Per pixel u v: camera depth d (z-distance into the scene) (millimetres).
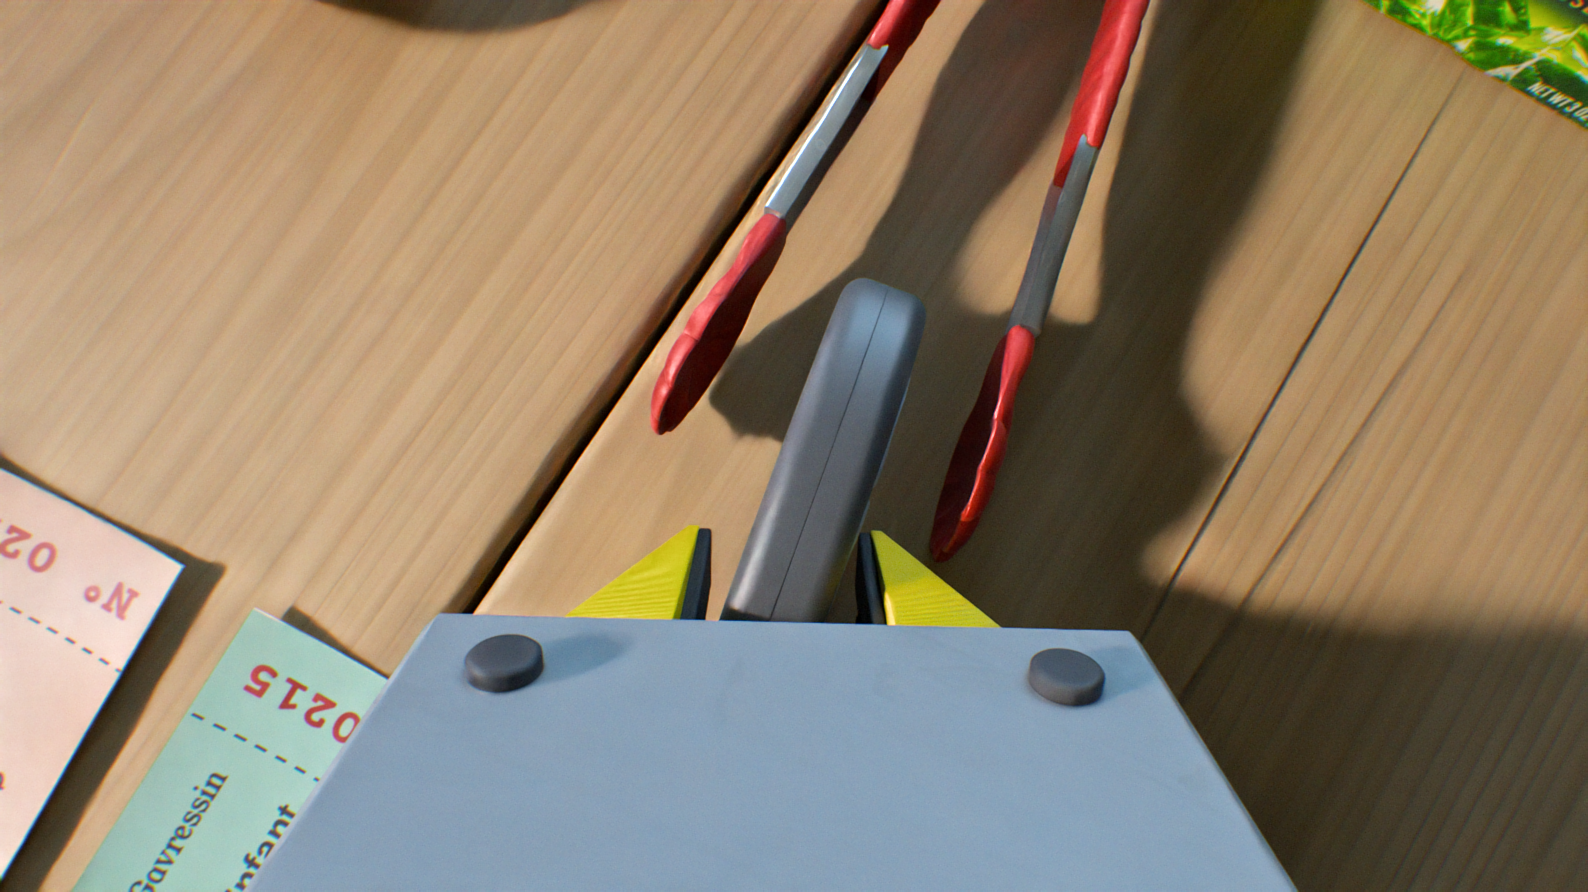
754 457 158
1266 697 156
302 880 54
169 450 155
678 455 158
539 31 165
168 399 156
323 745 150
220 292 158
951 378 161
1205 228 165
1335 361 163
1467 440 162
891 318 131
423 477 156
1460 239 166
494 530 156
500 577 156
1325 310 164
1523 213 167
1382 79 169
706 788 63
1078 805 63
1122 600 157
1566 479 162
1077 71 167
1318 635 158
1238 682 157
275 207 160
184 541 154
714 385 159
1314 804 155
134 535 154
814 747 67
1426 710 157
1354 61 169
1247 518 160
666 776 64
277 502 155
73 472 154
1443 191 167
